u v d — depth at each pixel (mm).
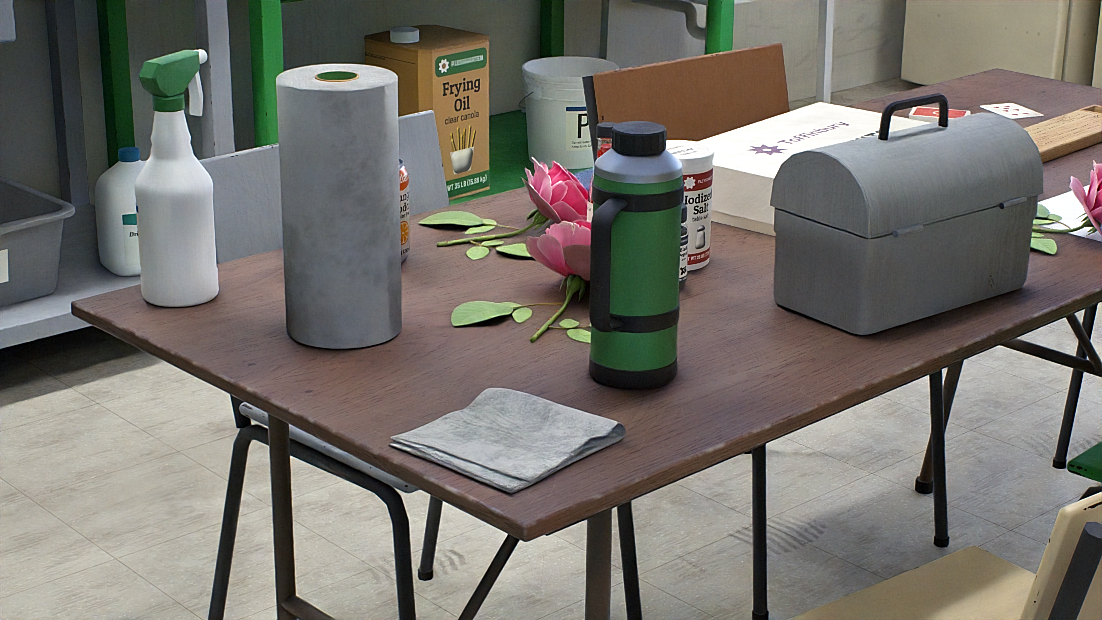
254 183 2515
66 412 3655
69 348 3981
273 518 2241
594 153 3011
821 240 2010
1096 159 2702
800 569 3068
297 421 1799
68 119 4316
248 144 4757
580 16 5420
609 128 2178
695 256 2206
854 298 1991
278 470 2213
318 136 1878
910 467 3449
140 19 4454
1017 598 2031
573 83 4647
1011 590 2048
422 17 5028
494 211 2431
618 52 5563
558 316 2053
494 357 1940
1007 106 3001
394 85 1906
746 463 3459
